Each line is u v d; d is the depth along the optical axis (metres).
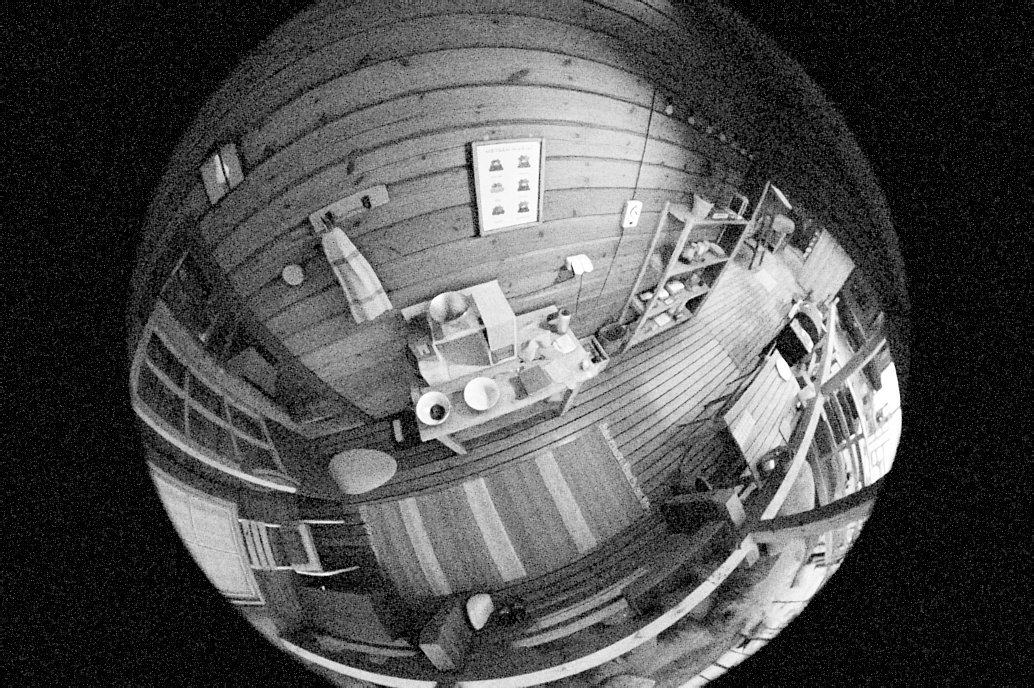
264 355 2.221
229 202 0.312
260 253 0.550
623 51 0.425
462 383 1.260
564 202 1.035
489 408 1.137
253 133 0.211
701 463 1.592
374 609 0.629
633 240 1.422
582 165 0.897
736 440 1.051
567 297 1.630
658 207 1.252
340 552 1.091
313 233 0.651
